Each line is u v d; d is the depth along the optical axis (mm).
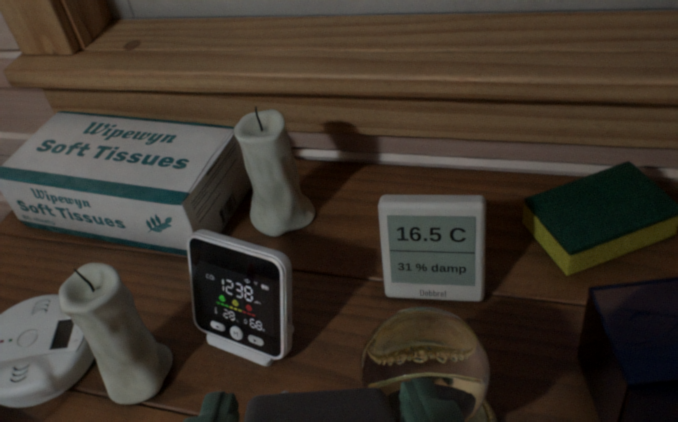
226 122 743
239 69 657
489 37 615
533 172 679
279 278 505
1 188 701
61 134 722
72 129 726
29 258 700
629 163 589
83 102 792
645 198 559
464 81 581
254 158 594
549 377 496
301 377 535
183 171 635
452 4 651
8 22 738
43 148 709
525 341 521
